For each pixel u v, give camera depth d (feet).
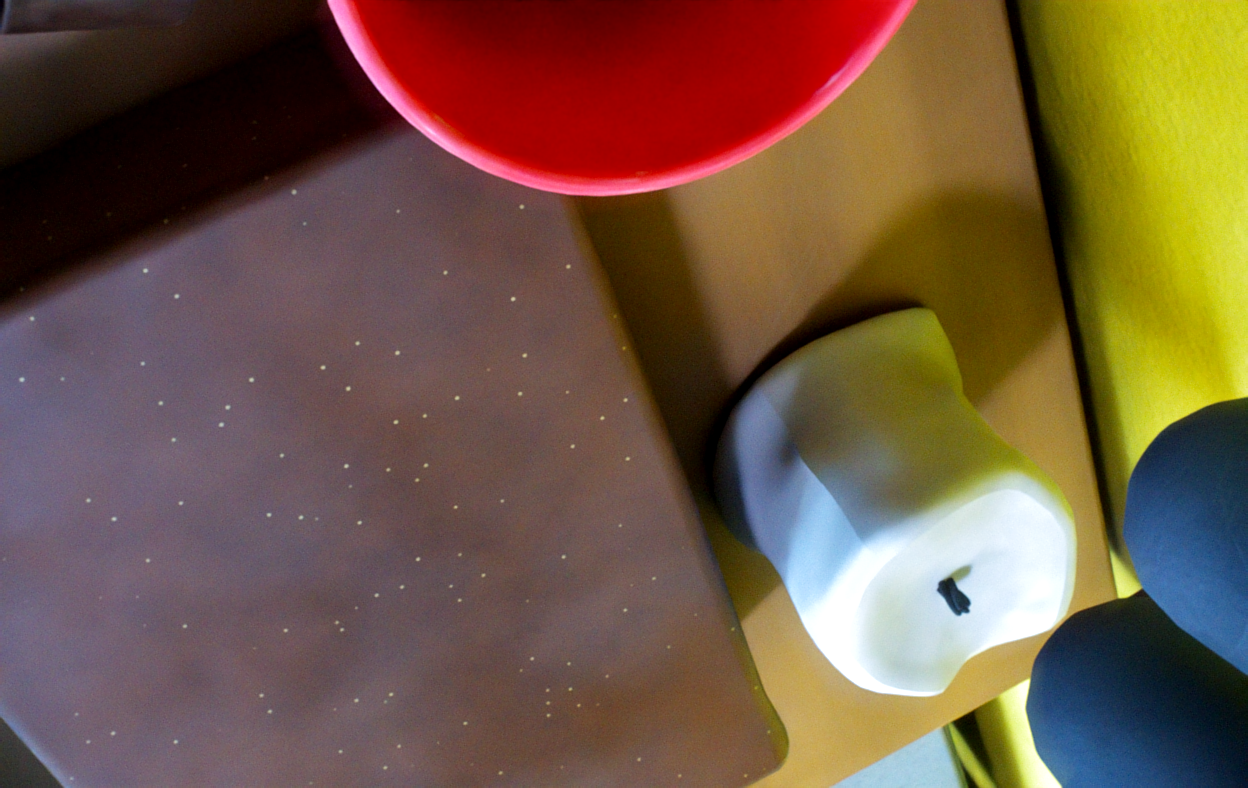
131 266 1.023
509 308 1.141
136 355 1.059
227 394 1.099
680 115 0.964
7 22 0.847
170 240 1.024
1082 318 1.676
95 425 1.077
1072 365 1.626
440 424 1.177
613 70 0.993
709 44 0.993
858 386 1.427
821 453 1.389
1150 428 1.647
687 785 1.510
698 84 0.977
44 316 1.020
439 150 1.053
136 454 1.101
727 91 0.968
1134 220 1.437
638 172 0.934
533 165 0.906
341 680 1.283
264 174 1.030
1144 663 0.333
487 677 1.338
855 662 1.383
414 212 1.072
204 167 1.048
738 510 1.501
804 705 1.776
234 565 1.182
